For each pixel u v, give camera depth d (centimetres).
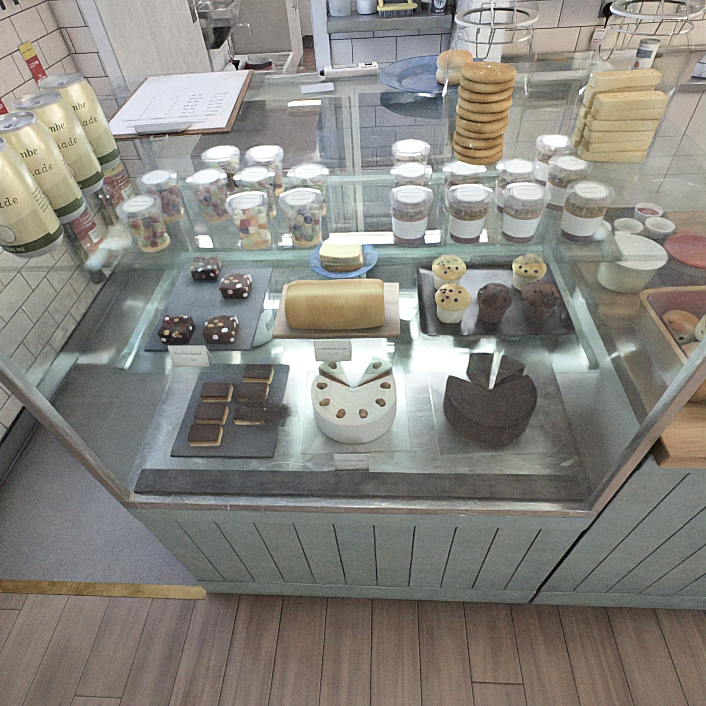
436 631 135.8
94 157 61.1
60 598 147.9
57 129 55.6
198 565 128.0
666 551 105.3
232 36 443.8
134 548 157.6
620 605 136.1
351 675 129.6
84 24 210.1
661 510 90.3
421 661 131.0
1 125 50.8
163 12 269.9
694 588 123.2
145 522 106.9
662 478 81.1
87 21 207.8
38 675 133.8
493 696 124.7
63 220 56.8
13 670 135.0
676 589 124.4
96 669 134.1
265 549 116.3
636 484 83.1
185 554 121.8
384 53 213.0
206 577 135.8
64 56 214.8
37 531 163.7
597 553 108.1
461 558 114.7
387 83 80.6
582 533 101.8
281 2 422.4
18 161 47.1
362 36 208.5
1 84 179.3
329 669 130.9
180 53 292.7
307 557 119.2
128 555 156.1
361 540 108.9
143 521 106.5
